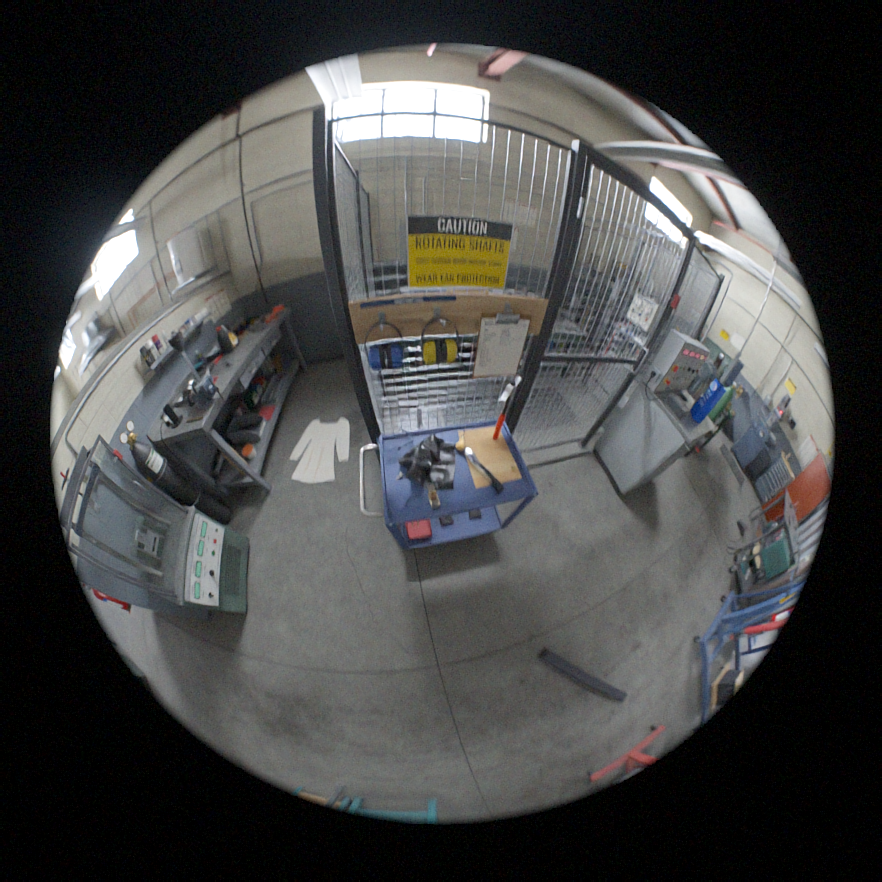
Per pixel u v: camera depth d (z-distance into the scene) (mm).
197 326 1092
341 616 1027
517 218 1745
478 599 1157
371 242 1734
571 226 509
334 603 1076
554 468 1794
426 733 521
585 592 1126
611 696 500
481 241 563
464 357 2424
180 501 906
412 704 677
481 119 200
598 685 599
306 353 2597
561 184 1328
